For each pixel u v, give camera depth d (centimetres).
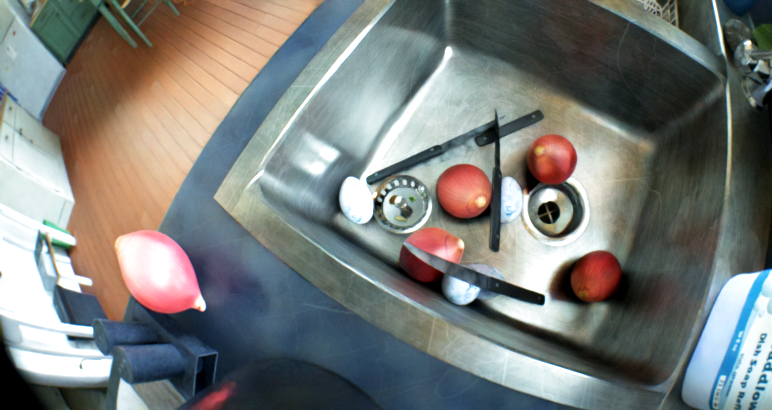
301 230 23.0
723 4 34.9
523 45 46.2
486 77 52.6
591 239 40.6
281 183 28.6
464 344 18.7
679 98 35.8
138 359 10.1
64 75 174.3
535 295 35.9
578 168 45.5
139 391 13.0
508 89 51.5
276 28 158.1
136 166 123.3
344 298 20.4
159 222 110.1
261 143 26.0
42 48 125.2
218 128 27.2
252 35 157.3
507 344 19.2
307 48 30.9
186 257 19.3
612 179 44.3
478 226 42.4
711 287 18.2
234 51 153.0
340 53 30.0
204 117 134.9
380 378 17.9
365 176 45.4
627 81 39.9
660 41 31.3
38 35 116.4
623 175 44.3
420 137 48.2
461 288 30.9
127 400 11.6
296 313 20.0
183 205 23.6
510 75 52.2
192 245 22.0
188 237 22.3
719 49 31.4
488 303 37.3
